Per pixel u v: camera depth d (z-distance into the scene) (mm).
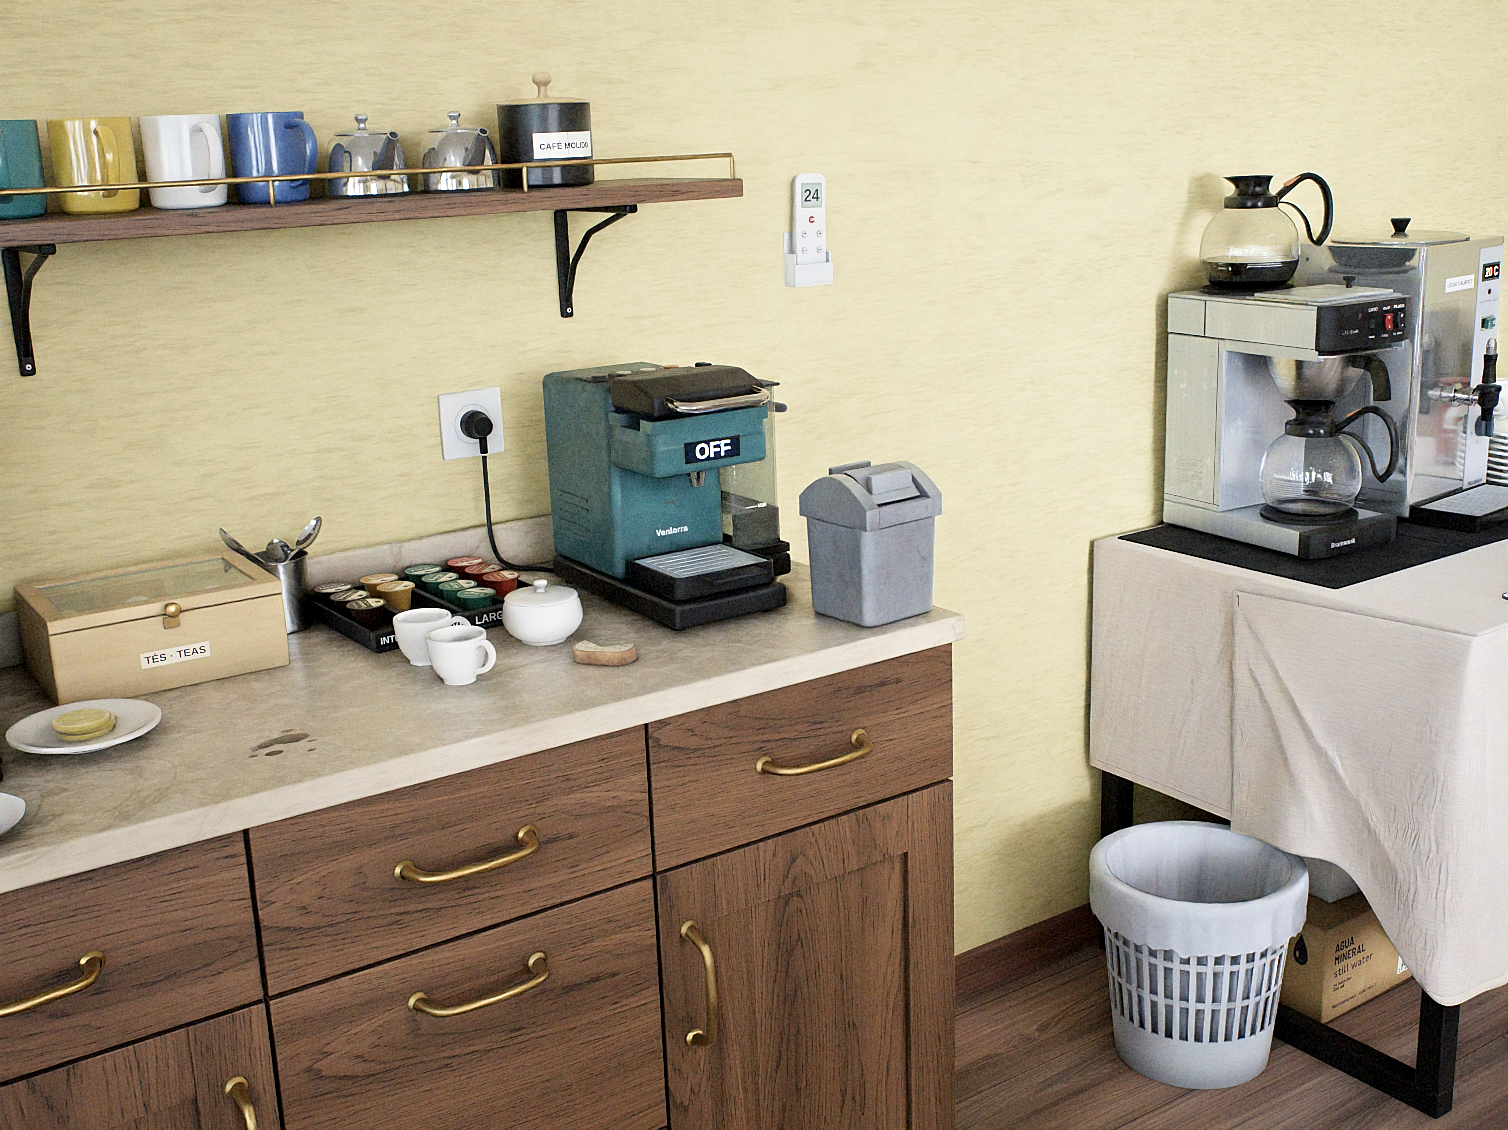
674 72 2201
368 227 2007
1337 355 2536
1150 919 2466
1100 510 2822
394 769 1526
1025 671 2795
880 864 1929
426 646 1773
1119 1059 2643
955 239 2528
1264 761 2574
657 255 2240
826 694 1823
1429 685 2308
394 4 1972
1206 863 2709
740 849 1797
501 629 1908
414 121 2014
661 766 1715
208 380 1934
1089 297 2711
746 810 1790
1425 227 3179
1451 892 2342
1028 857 2888
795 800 1827
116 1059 1446
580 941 1700
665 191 1976
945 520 2627
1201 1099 2528
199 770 1515
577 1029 1719
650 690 1683
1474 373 2878
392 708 1659
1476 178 3241
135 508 1915
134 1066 1457
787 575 2087
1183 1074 2550
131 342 1877
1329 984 2707
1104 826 2924
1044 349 2677
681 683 1700
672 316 2272
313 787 1484
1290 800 2525
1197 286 2852
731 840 1787
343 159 1838
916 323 2517
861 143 2395
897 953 1973
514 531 2157
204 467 1951
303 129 1775
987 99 2511
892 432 2531
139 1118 1477
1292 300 2546
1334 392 2605
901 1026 2000
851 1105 1978
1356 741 2427
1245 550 2690
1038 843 2895
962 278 2551
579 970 1706
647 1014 1767
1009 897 2880
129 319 1871
